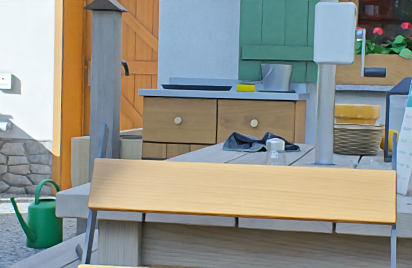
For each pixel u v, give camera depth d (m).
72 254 2.494
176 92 4.028
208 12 4.567
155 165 1.187
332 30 2.040
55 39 7.255
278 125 3.955
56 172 7.300
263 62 4.383
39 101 7.322
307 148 2.627
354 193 1.139
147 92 4.055
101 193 1.182
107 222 1.469
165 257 1.472
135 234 1.460
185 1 4.589
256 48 4.365
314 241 1.422
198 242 1.460
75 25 7.491
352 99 4.439
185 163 1.183
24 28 7.321
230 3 4.543
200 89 4.111
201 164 1.180
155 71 7.587
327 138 2.064
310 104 4.482
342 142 2.404
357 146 2.388
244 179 1.164
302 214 1.137
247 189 1.158
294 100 3.962
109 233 1.469
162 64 4.628
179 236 1.466
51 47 7.282
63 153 7.324
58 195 1.427
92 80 4.708
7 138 7.385
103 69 4.693
